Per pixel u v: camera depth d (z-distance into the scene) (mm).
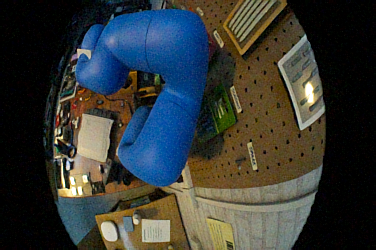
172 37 89
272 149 134
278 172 122
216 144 269
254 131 167
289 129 102
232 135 218
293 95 78
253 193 190
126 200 1011
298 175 82
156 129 126
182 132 135
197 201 439
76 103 395
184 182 469
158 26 88
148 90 622
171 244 575
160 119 131
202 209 406
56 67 614
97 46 97
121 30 95
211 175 300
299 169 82
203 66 119
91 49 122
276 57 103
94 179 374
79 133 358
